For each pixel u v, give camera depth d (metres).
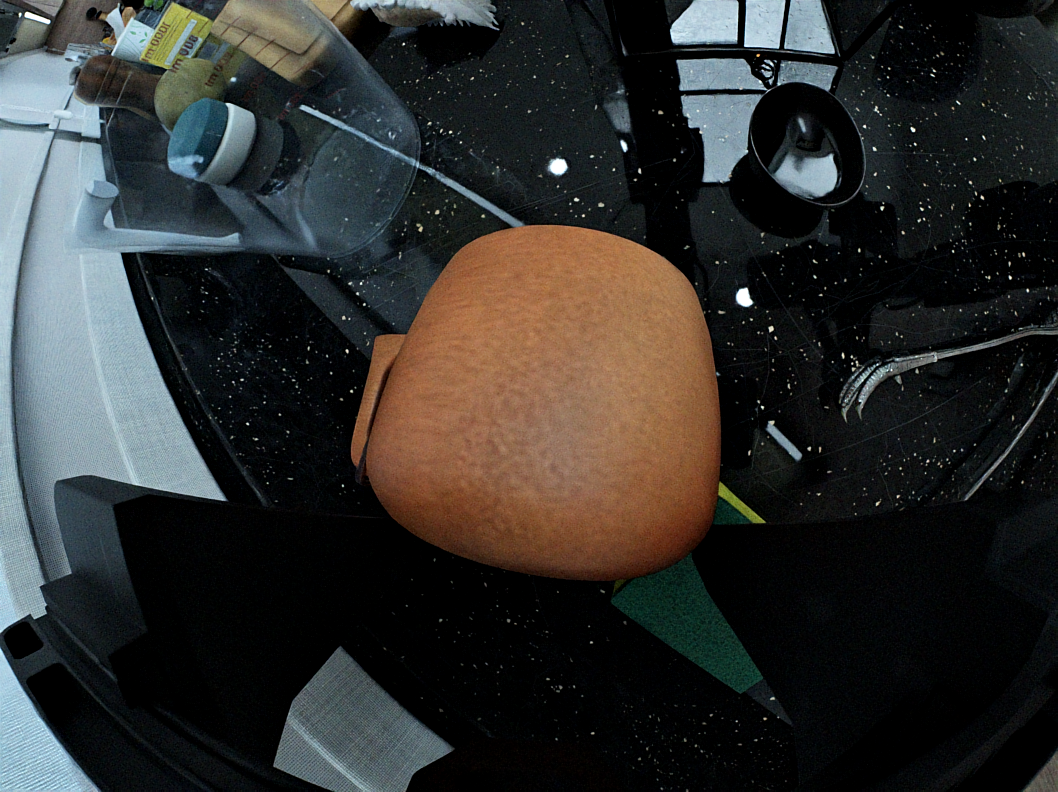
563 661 0.151
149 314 0.163
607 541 0.058
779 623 0.052
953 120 0.061
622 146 0.128
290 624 0.056
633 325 0.066
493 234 0.082
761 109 0.087
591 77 0.127
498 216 0.151
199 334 0.168
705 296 0.126
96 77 0.127
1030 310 0.059
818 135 0.088
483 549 0.063
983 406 0.080
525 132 0.141
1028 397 0.064
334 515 0.073
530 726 0.113
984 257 0.070
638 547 0.060
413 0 0.120
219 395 0.150
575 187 0.138
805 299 0.112
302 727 0.080
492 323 0.068
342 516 0.073
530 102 0.138
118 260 0.168
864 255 0.099
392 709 0.103
